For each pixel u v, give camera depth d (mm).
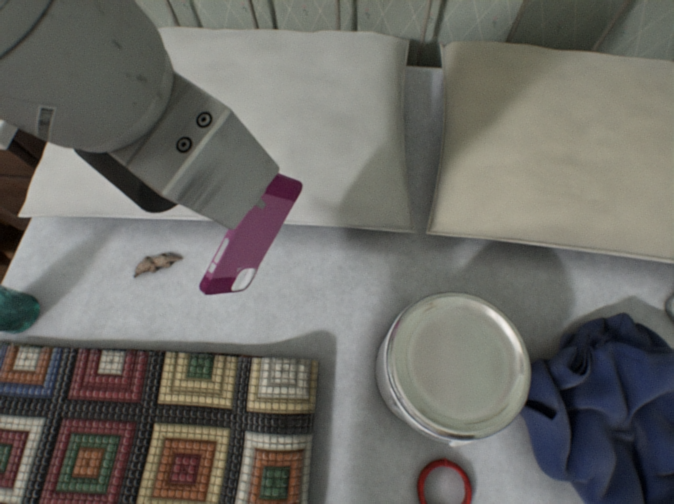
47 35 119
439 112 722
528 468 488
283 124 550
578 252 606
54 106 136
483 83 599
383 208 543
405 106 729
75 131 152
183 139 174
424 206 643
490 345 398
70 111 141
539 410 462
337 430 510
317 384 515
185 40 621
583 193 516
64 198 558
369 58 617
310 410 489
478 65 623
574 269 596
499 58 621
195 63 603
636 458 463
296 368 492
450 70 664
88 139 159
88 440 491
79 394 511
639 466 455
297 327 566
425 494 480
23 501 462
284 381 481
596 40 777
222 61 605
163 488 468
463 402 377
